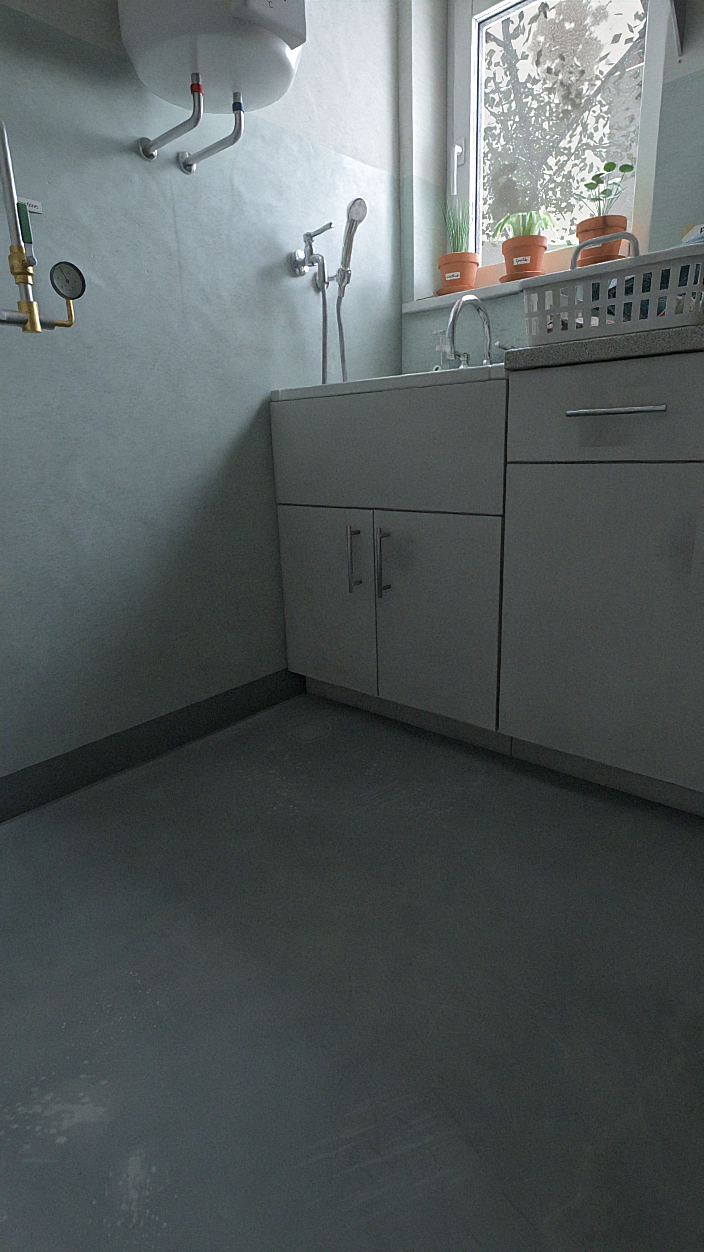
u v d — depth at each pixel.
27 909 1.090
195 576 1.617
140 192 1.358
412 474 1.454
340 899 1.086
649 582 1.167
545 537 1.278
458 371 1.323
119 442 1.411
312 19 1.615
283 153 1.614
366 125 1.809
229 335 1.579
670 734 1.206
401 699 1.638
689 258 1.015
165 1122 0.738
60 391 1.300
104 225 1.313
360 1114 0.739
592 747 1.318
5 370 1.218
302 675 1.969
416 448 1.431
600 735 1.300
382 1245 0.618
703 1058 0.789
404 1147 0.703
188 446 1.542
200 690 1.685
